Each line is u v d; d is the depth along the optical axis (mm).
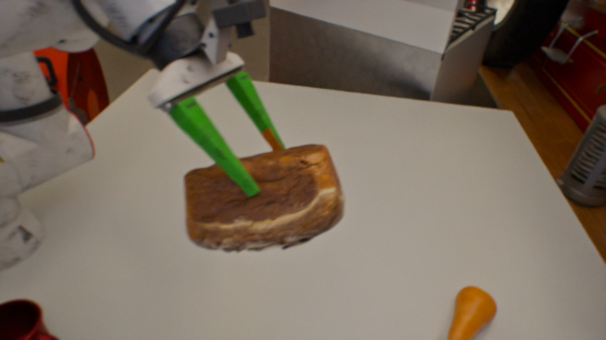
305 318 694
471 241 875
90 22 344
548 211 977
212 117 1220
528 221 942
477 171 1092
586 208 1403
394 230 884
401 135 1216
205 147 363
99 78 2106
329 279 765
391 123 1272
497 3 2539
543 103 2079
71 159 770
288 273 769
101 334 644
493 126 1305
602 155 1296
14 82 675
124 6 343
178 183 959
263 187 393
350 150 1129
